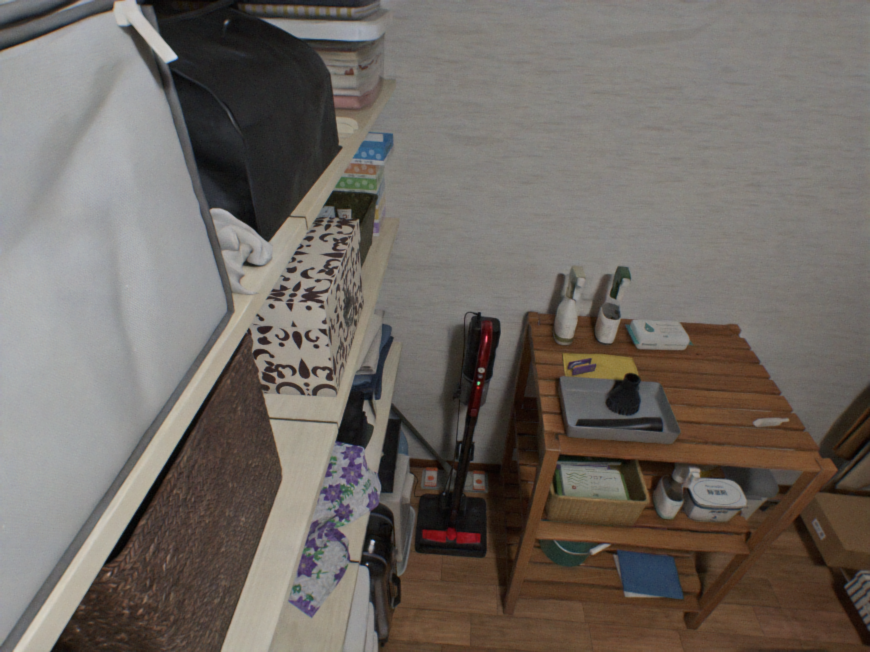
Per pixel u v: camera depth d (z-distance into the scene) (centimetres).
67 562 24.4
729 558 192.9
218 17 57.6
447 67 121.1
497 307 165.2
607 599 165.3
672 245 147.0
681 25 112.7
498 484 216.5
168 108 31.1
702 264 150.3
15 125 20.6
